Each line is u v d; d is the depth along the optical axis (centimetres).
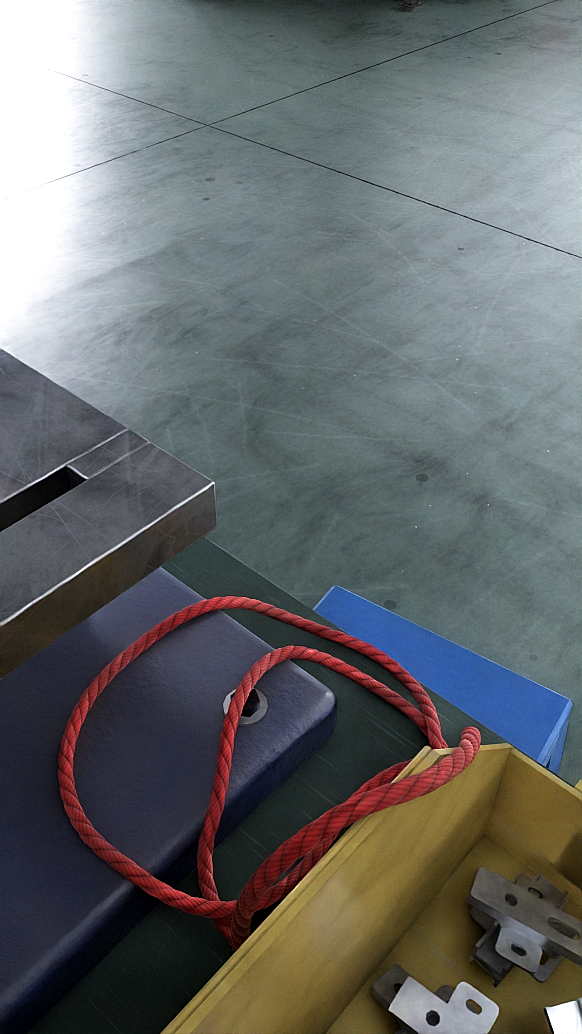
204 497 31.4
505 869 41.6
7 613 26.9
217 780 40.3
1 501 30.6
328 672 50.3
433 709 47.1
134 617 48.4
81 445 32.9
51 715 43.8
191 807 40.3
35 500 31.8
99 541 29.2
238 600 49.4
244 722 43.3
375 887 31.1
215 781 40.3
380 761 46.2
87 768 41.6
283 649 46.1
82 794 40.7
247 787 41.5
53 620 28.4
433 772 28.2
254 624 52.8
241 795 41.4
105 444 32.9
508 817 40.7
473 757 30.2
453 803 34.3
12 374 36.2
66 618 28.8
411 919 39.0
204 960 38.9
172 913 40.4
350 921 30.7
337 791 44.9
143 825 39.6
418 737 47.3
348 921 30.4
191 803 40.4
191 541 32.1
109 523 29.8
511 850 41.9
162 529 30.5
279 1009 28.9
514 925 36.8
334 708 45.1
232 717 42.1
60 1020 37.1
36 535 29.4
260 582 55.3
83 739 42.8
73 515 30.1
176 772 41.5
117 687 45.0
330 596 101.8
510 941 36.6
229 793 40.9
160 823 39.7
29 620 27.5
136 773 41.5
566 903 40.5
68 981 36.7
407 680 49.0
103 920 36.9
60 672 45.7
